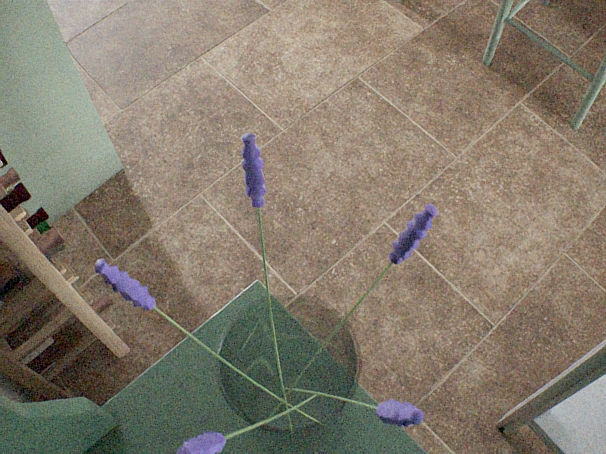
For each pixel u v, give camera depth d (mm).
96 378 1557
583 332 1562
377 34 2037
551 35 2028
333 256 1688
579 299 1604
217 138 1870
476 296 1622
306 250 1699
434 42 2016
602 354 884
